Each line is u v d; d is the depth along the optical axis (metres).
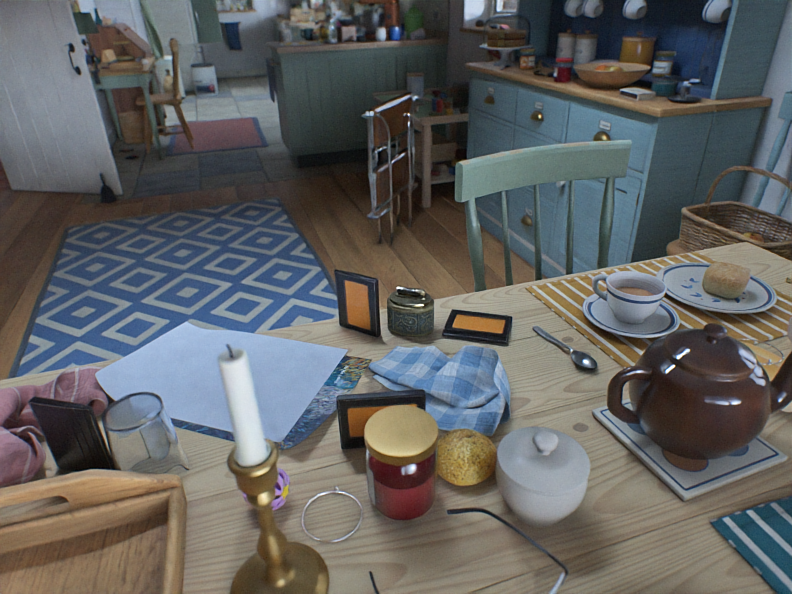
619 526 0.556
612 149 1.263
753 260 1.078
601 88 2.191
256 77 9.718
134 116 5.332
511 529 0.556
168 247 3.138
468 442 0.613
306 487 0.610
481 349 0.776
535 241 1.313
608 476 0.613
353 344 0.857
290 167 4.556
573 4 2.543
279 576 0.486
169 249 3.112
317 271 2.813
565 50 2.759
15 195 4.087
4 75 3.729
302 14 7.677
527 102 2.586
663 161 1.928
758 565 0.511
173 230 3.366
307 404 0.732
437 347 0.844
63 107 3.754
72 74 3.623
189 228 3.388
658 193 1.987
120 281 2.775
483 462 0.599
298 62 4.104
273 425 0.698
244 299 2.573
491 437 0.671
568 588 0.500
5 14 3.519
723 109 1.881
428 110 3.596
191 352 0.847
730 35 1.814
